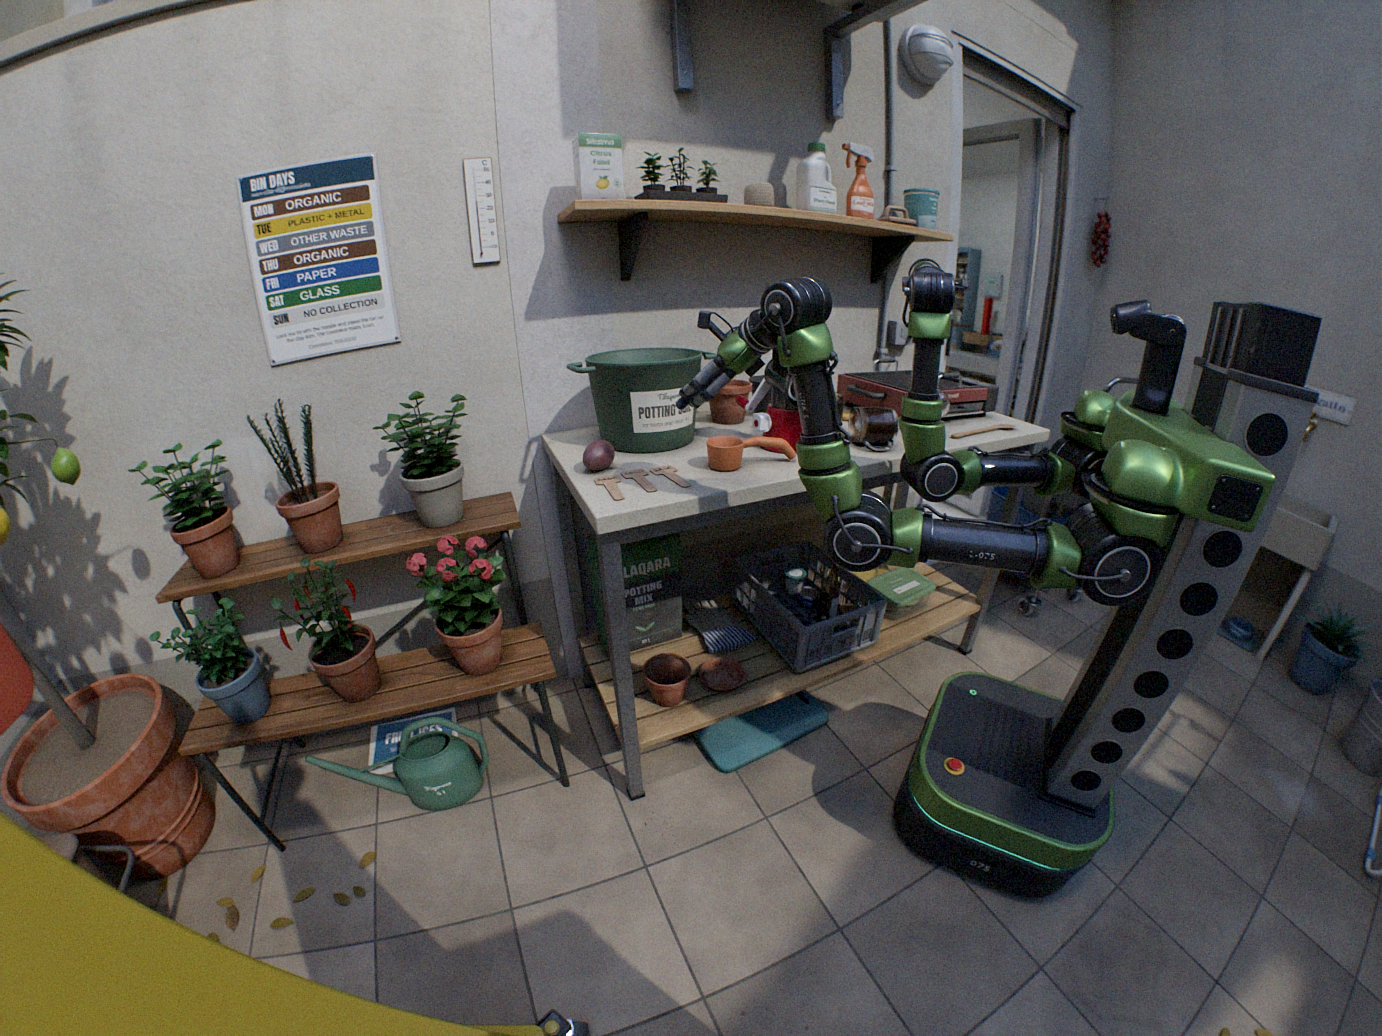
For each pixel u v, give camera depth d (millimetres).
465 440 1193
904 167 1286
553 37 851
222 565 918
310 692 980
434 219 952
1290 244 1022
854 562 690
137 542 943
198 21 557
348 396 1041
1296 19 613
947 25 1101
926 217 1231
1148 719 645
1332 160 752
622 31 889
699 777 1264
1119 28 1258
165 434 891
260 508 1054
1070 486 837
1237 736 1026
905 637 1403
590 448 947
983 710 1069
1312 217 905
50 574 854
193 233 755
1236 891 650
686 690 1278
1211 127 1126
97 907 147
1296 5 582
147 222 700
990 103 2665
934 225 1249
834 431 658
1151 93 1287
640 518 820
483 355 1124
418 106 829
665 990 777
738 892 964
